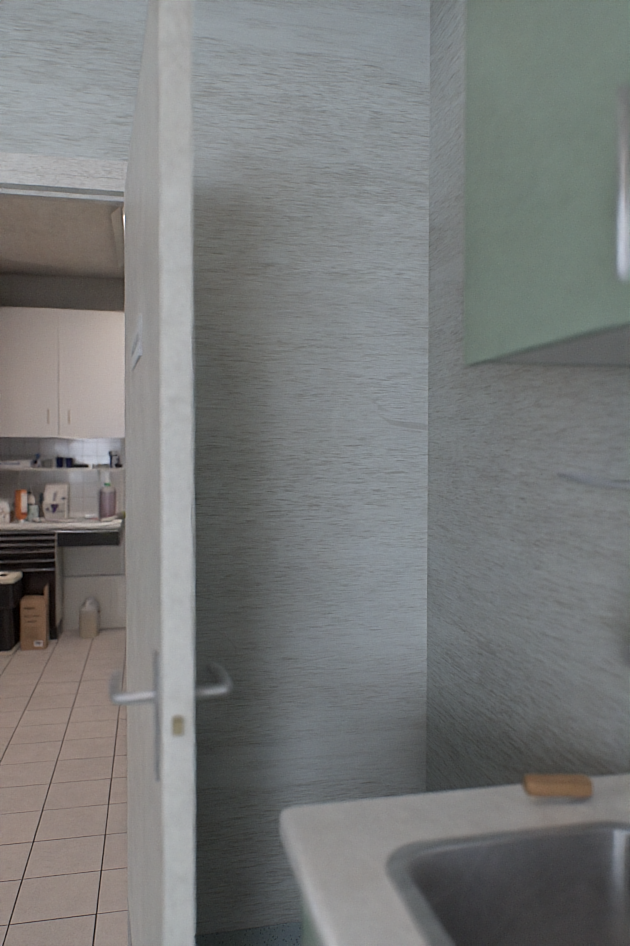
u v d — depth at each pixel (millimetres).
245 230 2045
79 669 4901
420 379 2161
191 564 986
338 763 2138
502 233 975
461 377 1936
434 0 2106
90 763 3421
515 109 939
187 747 991
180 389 977
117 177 1959
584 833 1010
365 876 907
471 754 1885
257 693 2083
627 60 721
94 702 4255
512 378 1665
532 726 1585
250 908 2094
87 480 6106
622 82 728
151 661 1155
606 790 1139
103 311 5782
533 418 1575
